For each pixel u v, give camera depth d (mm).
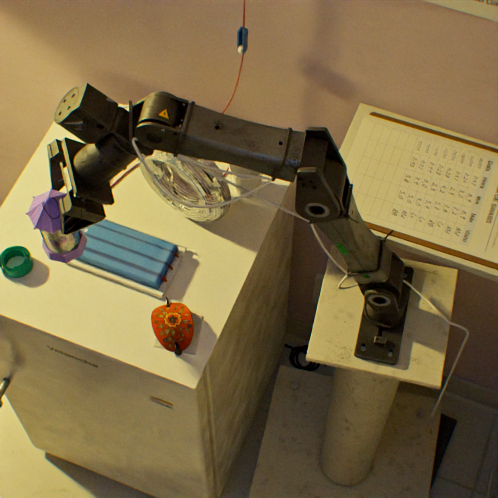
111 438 2140
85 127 1393
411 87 1693
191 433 1894
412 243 1632
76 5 1866
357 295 1762
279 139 1383
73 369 1851
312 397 2522
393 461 2439
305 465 2435
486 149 1719
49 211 1525
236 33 1754
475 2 1480
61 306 1768
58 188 1579
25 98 2214
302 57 1739
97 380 1850
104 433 2129
